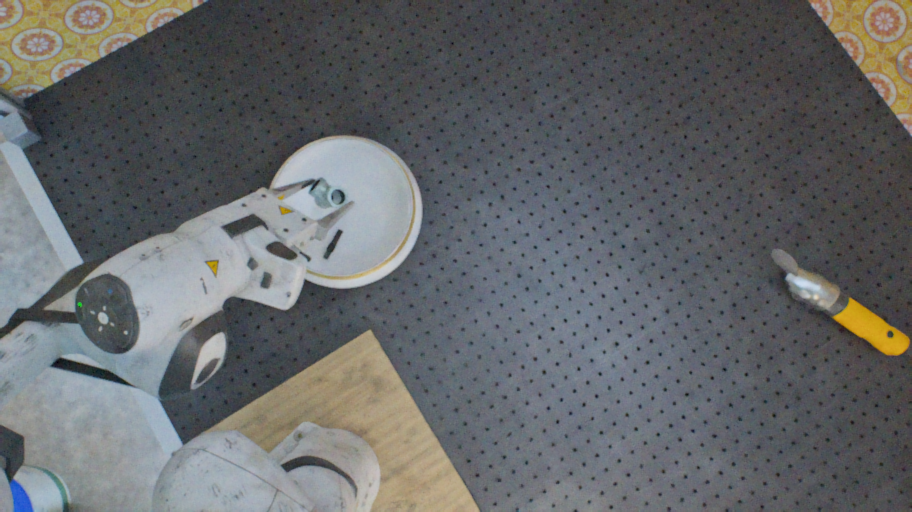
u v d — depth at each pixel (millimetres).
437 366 909
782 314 933
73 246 929
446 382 906
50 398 1762
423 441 879
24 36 857
